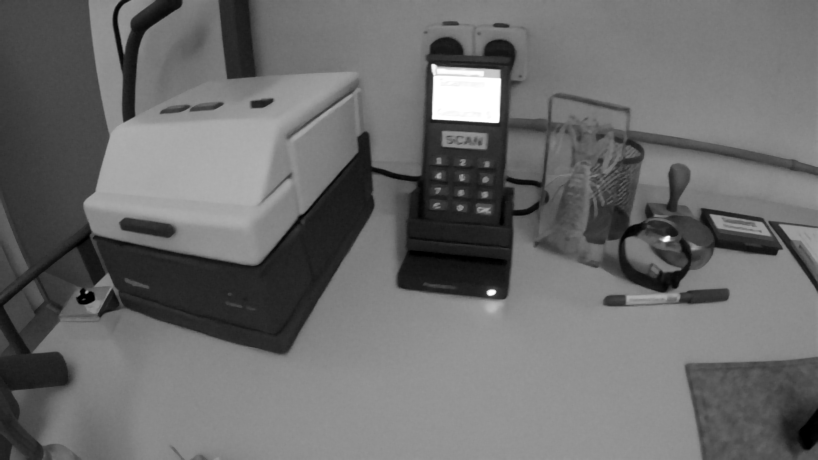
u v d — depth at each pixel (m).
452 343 0.333
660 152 0.548
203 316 0.327
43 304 1.579
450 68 0.364
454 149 0.382
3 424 0.118
